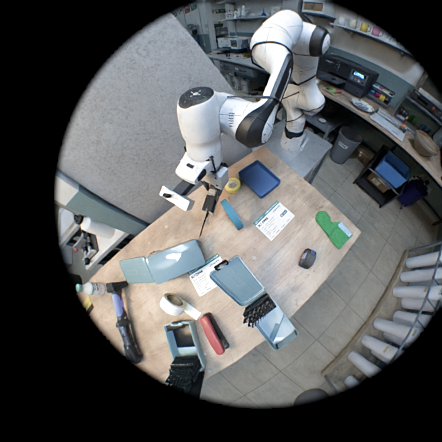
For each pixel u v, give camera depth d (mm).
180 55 262
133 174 405
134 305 404
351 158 1929
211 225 574
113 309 378
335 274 1245
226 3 1371
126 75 208
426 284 851
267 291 460
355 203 1594
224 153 674
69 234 487
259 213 600
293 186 661
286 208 611
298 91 591
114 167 336
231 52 2014
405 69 838
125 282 426
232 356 353
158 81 277
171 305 361
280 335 392
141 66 219
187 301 438
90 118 203
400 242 1354
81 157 234
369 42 915
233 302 446
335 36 1122
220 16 5407
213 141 289
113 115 248
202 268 496
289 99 633
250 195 638
